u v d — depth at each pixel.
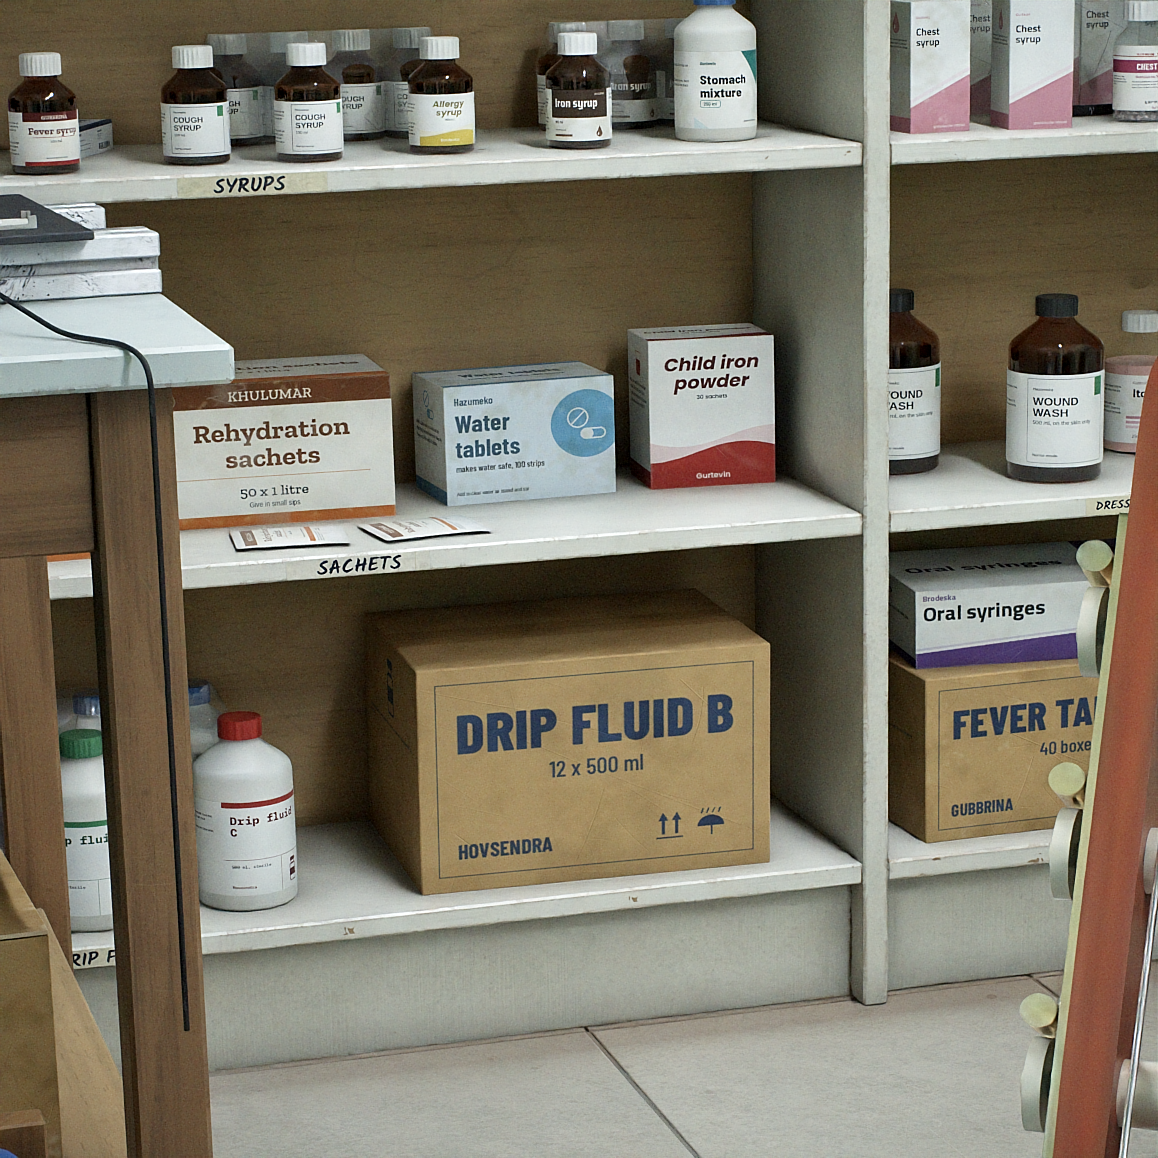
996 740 2.909
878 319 2.742
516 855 2.809
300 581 2.943
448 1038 2.825
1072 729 2.930
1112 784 0.463
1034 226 3.056
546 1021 2.846
